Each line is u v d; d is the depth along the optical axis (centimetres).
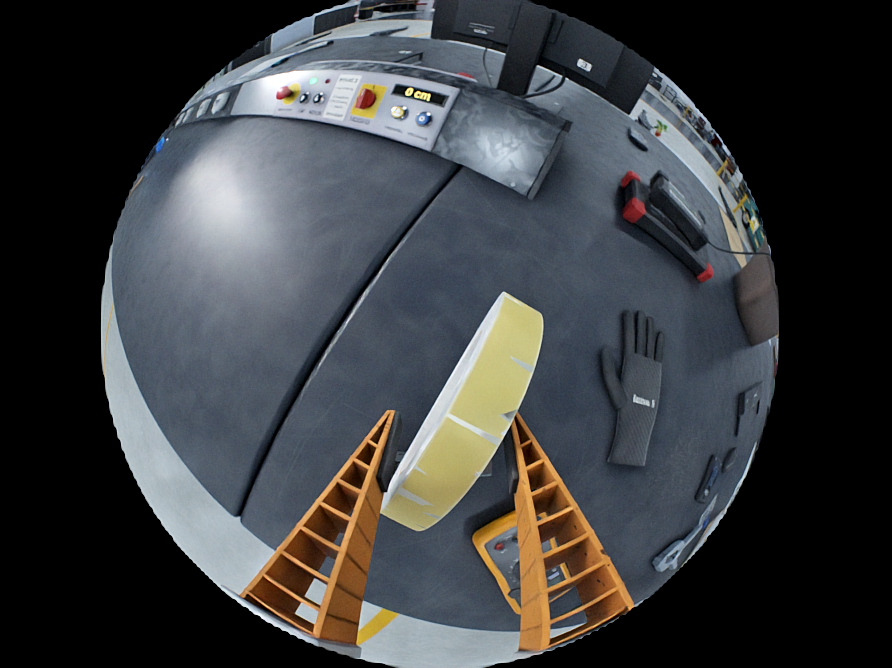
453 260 35.8
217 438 26.1
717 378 36.0
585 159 46.6
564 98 57.0
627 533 26.9
